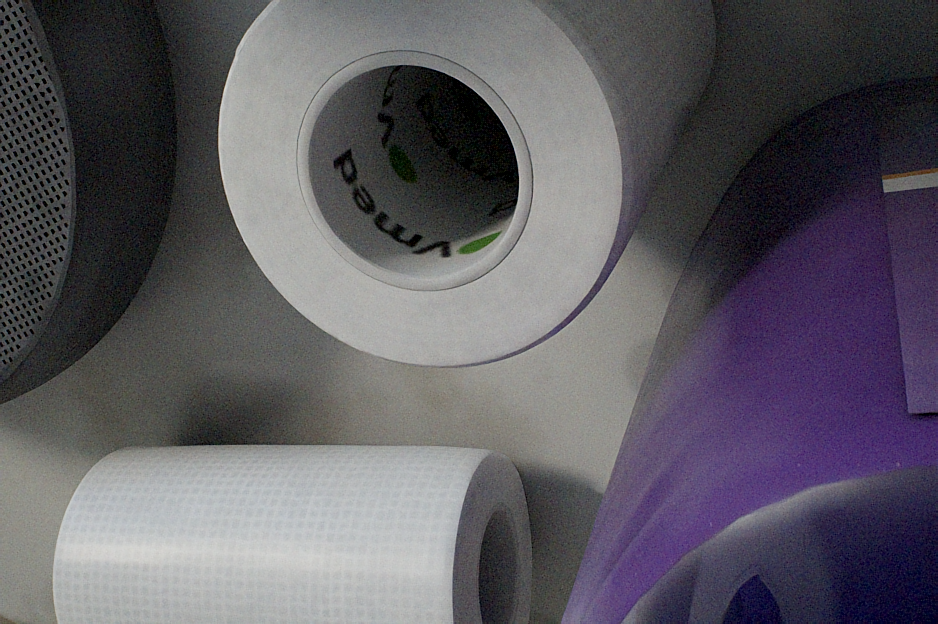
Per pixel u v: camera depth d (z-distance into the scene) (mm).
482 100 172
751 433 86
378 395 218
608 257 114
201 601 192
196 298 222
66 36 172
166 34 202
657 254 192
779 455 80
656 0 140
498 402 212
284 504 193
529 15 107
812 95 175
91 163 179
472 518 186
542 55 108
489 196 145
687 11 154
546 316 118
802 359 92
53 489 252
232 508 196
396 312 123
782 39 174
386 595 181
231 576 191
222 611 191
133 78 182
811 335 95
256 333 221
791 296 106
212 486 200
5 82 175
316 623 186
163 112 191
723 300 121
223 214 213
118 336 231
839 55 172
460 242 130
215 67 202
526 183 113
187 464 208
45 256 186
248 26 197
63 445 246
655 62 127
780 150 158
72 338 198
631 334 199
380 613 182
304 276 125
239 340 223
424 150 148
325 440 226
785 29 173
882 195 120
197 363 228
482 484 192
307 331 217
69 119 174
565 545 219
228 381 227
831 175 133
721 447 88
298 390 223
